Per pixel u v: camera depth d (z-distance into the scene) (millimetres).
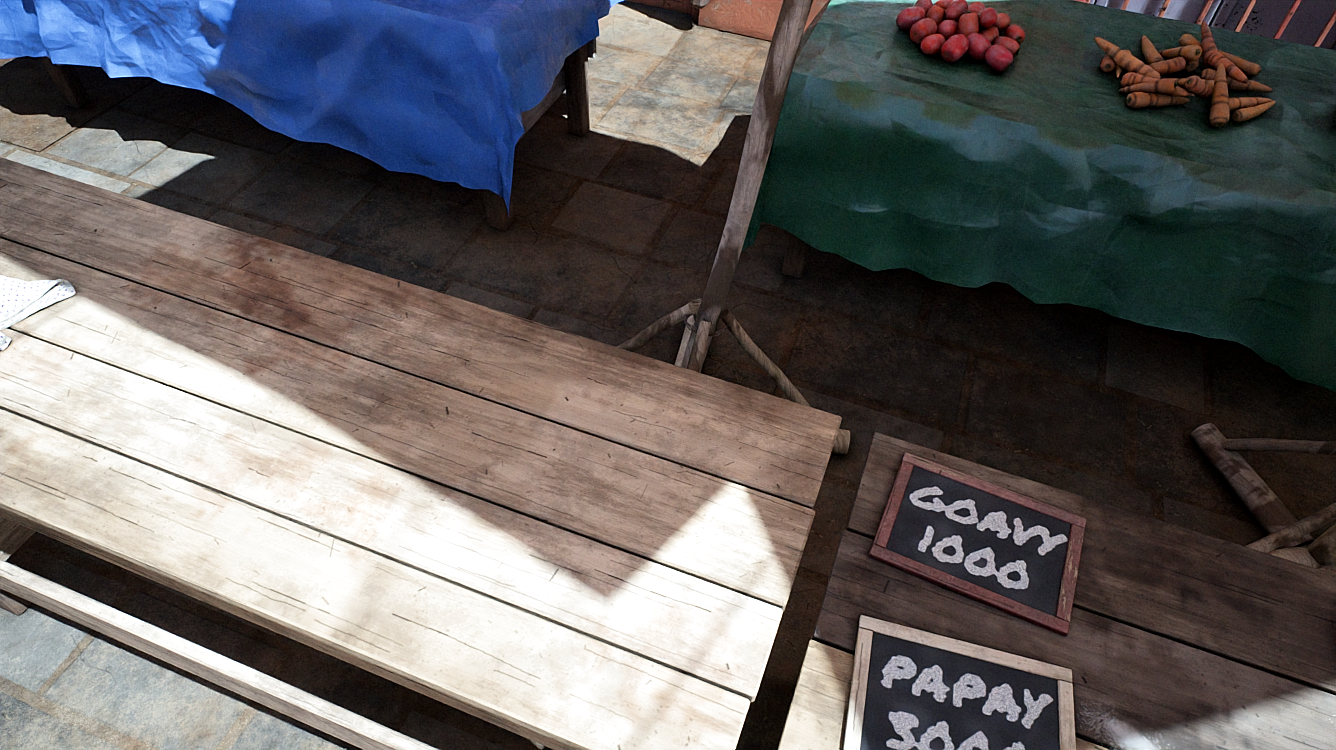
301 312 1289
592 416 1178
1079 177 1916
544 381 1217
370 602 982
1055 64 2113
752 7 3408
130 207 1437
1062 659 958
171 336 1245
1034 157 1938
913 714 904
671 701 920
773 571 1029
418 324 1282
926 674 934
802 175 2147
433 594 992
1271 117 1984
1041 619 980
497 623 972
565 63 2785
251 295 1309
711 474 1128
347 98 2335
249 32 2321
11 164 1502
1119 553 1053
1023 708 913
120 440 1119
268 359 1223
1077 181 1919
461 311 1304
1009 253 2094
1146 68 2021
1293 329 1964
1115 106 1990
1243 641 982
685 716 910
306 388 1190
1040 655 960
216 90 2529
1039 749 885
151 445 1115
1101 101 2003
